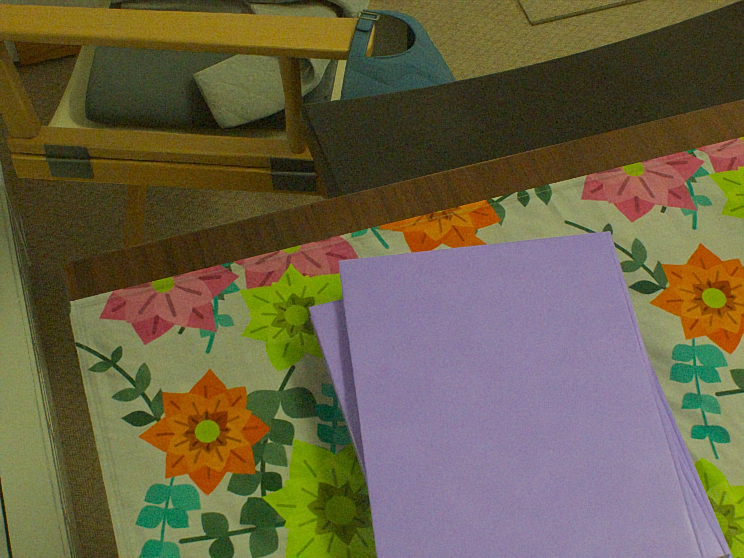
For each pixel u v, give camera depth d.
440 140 1.213
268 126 1.656
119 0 1.691
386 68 1.418
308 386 0.857
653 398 0.798
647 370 0.810
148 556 0.787
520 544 0.742
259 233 0.939
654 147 0.977
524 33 2.376
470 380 0.810
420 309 0.844
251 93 1.625
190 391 0.858
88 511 1.818
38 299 2.046
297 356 0.872
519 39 2.367
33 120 1.594
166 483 0.817
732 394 0.842
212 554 0.787
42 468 1.638
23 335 1.763
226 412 0.847
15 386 1.713
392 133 1.215
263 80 1.636
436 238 0.929
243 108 1.617
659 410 0.793
